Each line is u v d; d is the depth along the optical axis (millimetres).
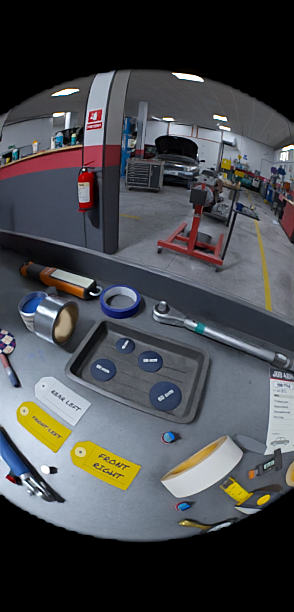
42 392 320
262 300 1950
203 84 1715
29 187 2091
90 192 1631
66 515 138
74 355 355
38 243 590
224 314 453
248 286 2109
